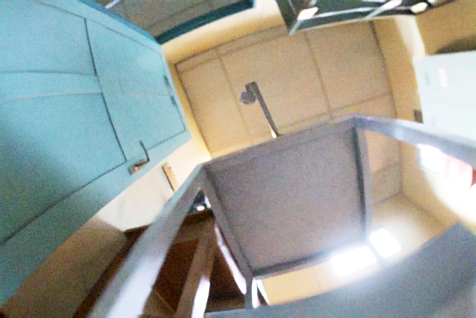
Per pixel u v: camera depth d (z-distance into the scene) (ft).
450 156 0.644
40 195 1.299
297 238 2.240
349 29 7.126
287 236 2.235
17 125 1.129
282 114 8.603
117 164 2.617
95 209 1.957
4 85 0.929
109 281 1.775
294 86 8.190
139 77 3.829
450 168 4.621
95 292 1.527
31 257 0.978
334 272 7.044
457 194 4.792
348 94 8.104
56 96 1.670
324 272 7.279
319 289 6.597
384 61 7.298
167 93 5.197
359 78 7.821
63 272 1.452
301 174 1.989
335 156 1.911
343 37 7.289
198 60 8.046
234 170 2.012
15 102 1.098
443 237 0.478
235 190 2.080
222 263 2.206
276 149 1.818
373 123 1.373
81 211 1.743
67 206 1.576
